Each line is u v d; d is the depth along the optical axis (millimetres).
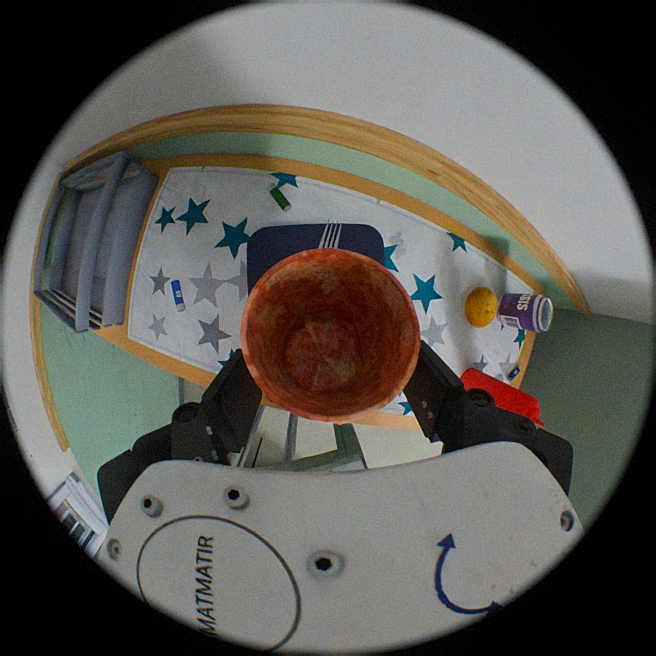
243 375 82
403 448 1494
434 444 1527
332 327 172
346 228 272
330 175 264
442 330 313
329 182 266
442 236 290
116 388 565
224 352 288
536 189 119
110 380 526
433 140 145
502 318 295
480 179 165
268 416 1347
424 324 308
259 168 252
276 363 126
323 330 171
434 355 78
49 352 198
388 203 276
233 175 249
